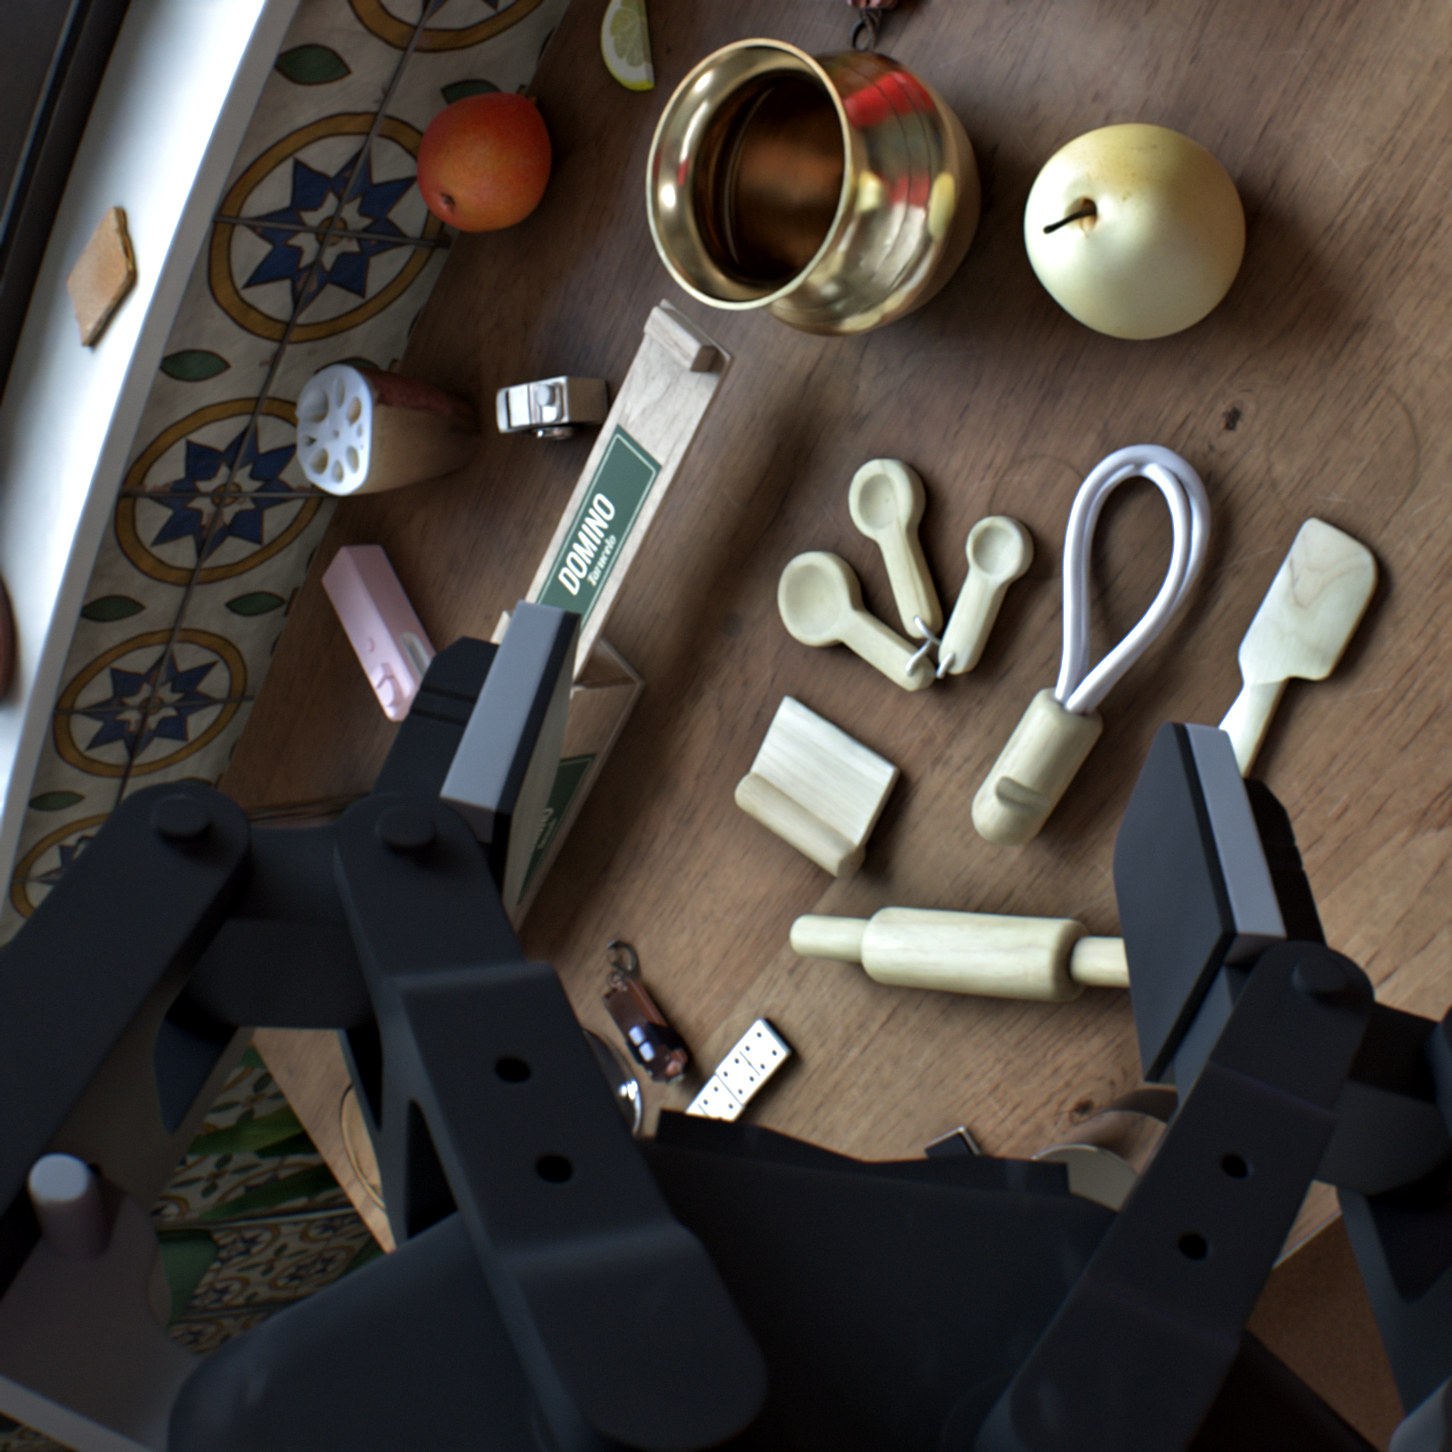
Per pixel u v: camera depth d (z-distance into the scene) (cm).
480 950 11.0
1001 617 63.9
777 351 72.9
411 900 11.4
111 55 84.7
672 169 63.6
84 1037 9.1
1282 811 15.3
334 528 96.0
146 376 81.2
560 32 84.6
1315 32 56.3
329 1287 8.1
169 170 78.1
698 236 63.2
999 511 64.4
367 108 85.1
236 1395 6.9
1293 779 54.7
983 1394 7.8
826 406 70.8
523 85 91.6
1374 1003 11.9
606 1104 9.3
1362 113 54.9
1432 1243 11.2
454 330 88.9
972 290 66.0
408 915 11.2
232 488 95.2
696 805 74.3
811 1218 9.2
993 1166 10.0
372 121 85.9
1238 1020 11.6
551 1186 8.5
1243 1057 11.1
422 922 11.2
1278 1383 8.0
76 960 9.8
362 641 88.5
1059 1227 9.4
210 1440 6.5
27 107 84.0
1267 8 57.7
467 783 13.0
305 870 12.0
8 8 79.4
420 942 11.0
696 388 69.8
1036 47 64.7
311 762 96.9
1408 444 53.0
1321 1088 10.8
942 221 60.4
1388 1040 12.1
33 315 90.0
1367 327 54.4
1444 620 51.4
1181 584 56.0
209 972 11.4
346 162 86.4
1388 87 54.3
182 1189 151.0
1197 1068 12.7
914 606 65.3
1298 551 54.9
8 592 91.4
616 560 72.4
